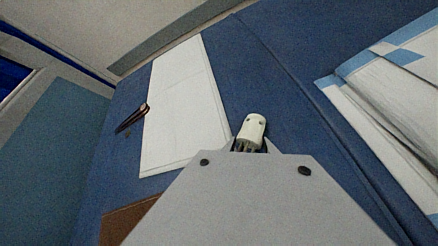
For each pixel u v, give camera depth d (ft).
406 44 0.327
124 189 0.705
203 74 0.861
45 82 0.976
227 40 0.962
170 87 0.946
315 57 0.601
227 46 0.925
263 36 0.823
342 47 0.566
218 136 0.608
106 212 0.678
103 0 2.709
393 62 0.342
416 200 0.284
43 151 0.841
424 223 0.266
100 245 0.596
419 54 0.303
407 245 0.265
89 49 3.584
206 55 0.959
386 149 0.352
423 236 0.258
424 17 0.310
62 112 1.030
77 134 1.089
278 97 0.587
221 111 0.667
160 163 0.668
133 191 0.673
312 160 0.191
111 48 3.761
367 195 0.332
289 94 0.572
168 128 0.760
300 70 0.603
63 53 3.408
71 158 0.988
